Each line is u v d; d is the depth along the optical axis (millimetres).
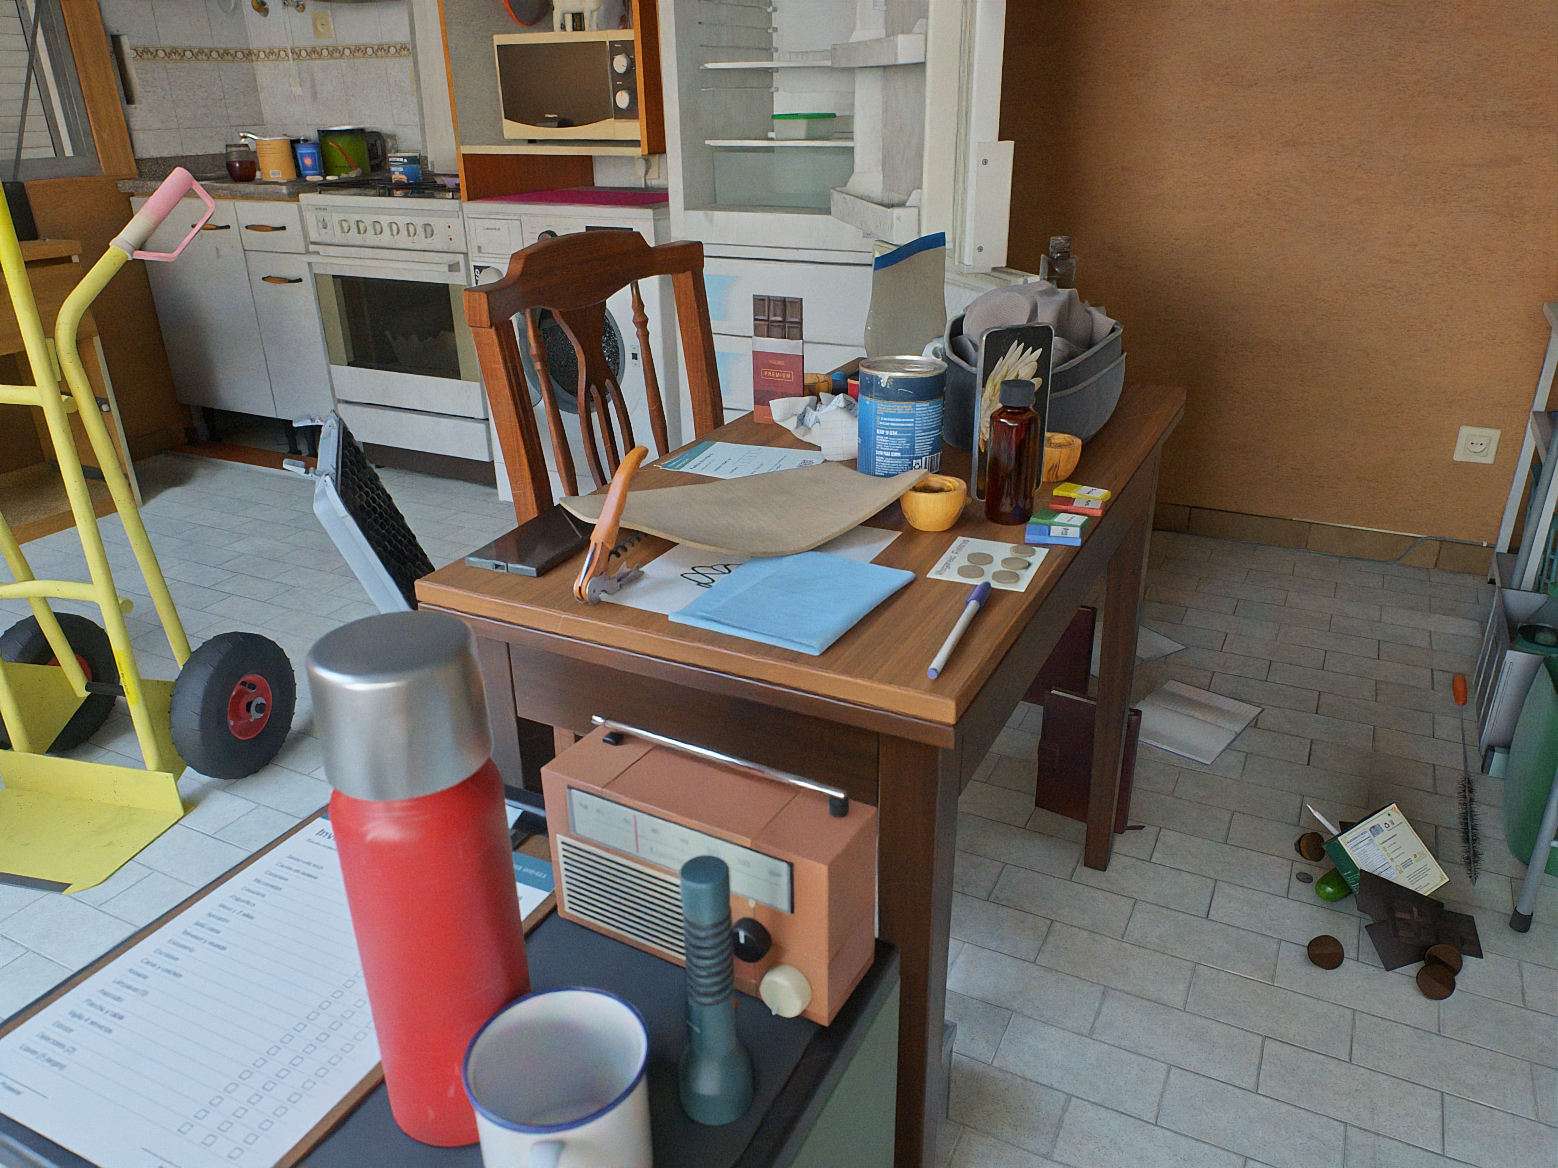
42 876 1777
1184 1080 1390
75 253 3071
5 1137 601
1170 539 3023
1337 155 2594
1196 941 1614
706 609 871
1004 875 1754
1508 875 1737
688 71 2644
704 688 837
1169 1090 1377
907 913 869
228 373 3724
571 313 1428
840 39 2879
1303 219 2672
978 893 1716
